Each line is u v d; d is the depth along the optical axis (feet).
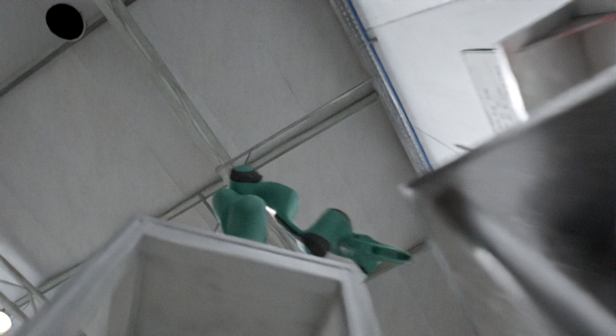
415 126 12.032
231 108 16.127
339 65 15.701
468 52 5.334
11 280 18.726
